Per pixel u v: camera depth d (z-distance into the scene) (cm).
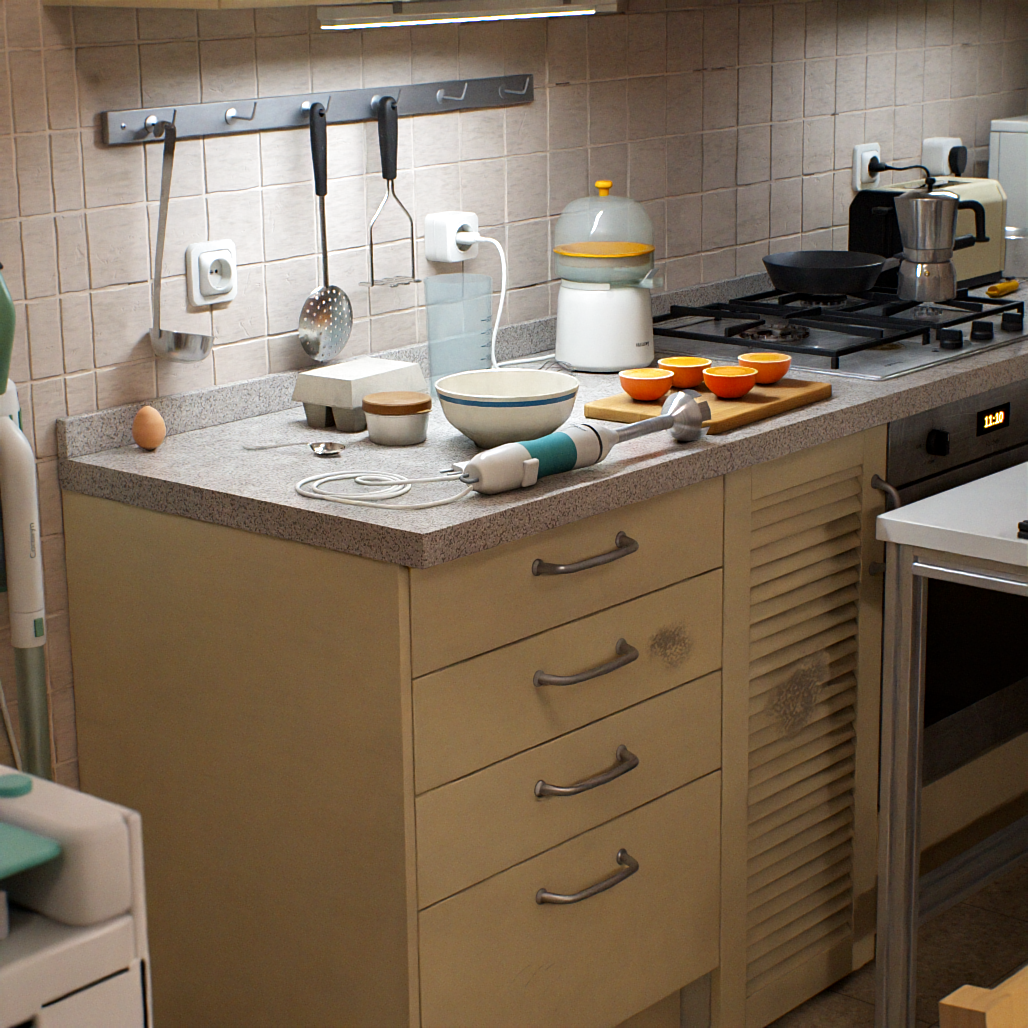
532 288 358.5
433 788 268.4
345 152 323.2
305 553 266.4
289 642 271.1
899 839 318.8
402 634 259.3
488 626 270.6
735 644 311.0
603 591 286.7
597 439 280.0
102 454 293.4
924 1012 339.5
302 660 270.3
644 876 302.7
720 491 302.9
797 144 407.9
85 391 294.2
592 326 339.0
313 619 267.7
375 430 296.5
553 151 357.8
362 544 259.7
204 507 275.9
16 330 284.7
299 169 316.9
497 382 303.2
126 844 64.8
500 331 351.0
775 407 310.7
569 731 286.6
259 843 281.7
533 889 284.8
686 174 384.4
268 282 315.7
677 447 293.2
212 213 306.1
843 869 342.5
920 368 340.3
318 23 315.6
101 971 64.8
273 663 273.7
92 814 64.9
